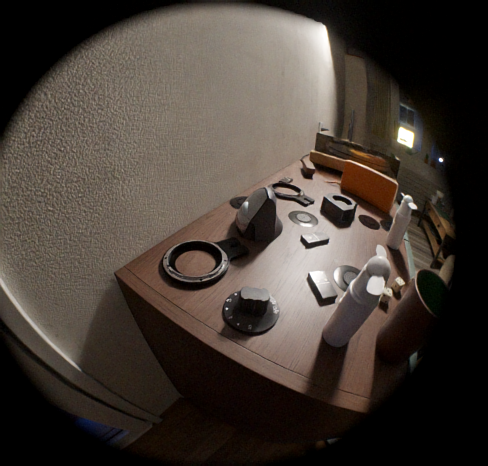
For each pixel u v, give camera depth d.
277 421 0.232
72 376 0.228
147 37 0.161
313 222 0.385
